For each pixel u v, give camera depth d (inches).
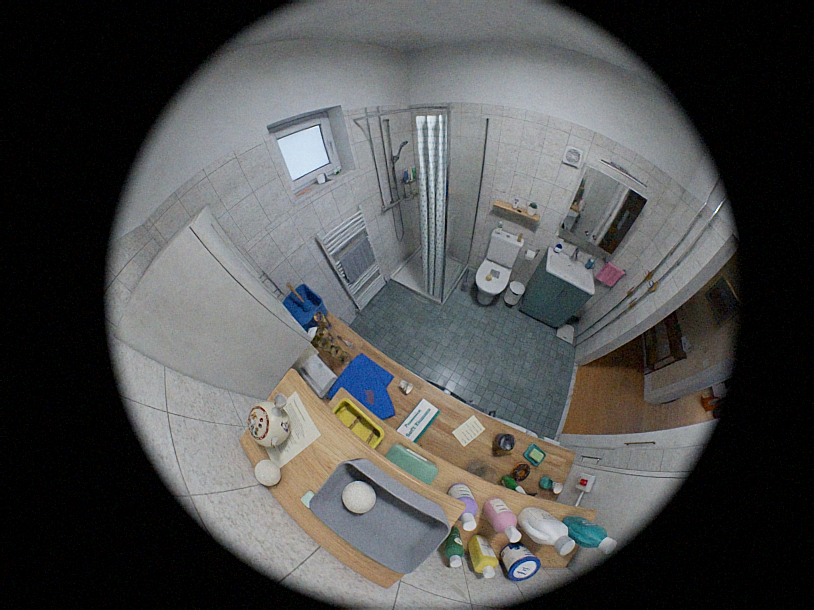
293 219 40.48
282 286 45.77
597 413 48.93
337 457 9.88
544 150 40.68
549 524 6.96
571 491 15.44
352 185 52.36
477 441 28.30
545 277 60.52
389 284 99.21
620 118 16.80
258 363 17.72
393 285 98.64
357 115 37.64
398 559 3.92
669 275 22.29
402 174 69.99
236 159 19.31
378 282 86.81
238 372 14.82
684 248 16.16
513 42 16.50
